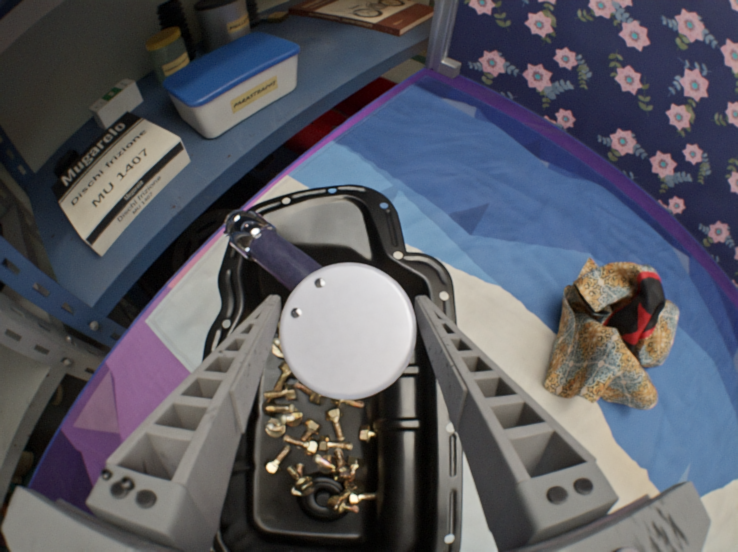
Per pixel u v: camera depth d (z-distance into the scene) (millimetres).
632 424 286
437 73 547
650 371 315
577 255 384
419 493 223
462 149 452
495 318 342
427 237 383
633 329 265
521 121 498
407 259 282
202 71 380
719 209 343
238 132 426
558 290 360
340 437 277
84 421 260
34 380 251
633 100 362
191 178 387
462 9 435
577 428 289
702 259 402
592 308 293
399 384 264
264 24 607
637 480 248
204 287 343
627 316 273
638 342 281
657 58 278
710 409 282
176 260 767
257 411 288
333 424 281
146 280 743
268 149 442
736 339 331
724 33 148
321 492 249
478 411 76
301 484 234
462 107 499
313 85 479
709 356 320
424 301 147
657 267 385
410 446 242
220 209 839
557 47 389
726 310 357
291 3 677
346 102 1058
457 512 194
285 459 271
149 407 281
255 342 107
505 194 419
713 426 269
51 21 244
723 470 229
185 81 370
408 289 290
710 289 374
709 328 341
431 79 533
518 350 328
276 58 390
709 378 304
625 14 265
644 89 333
